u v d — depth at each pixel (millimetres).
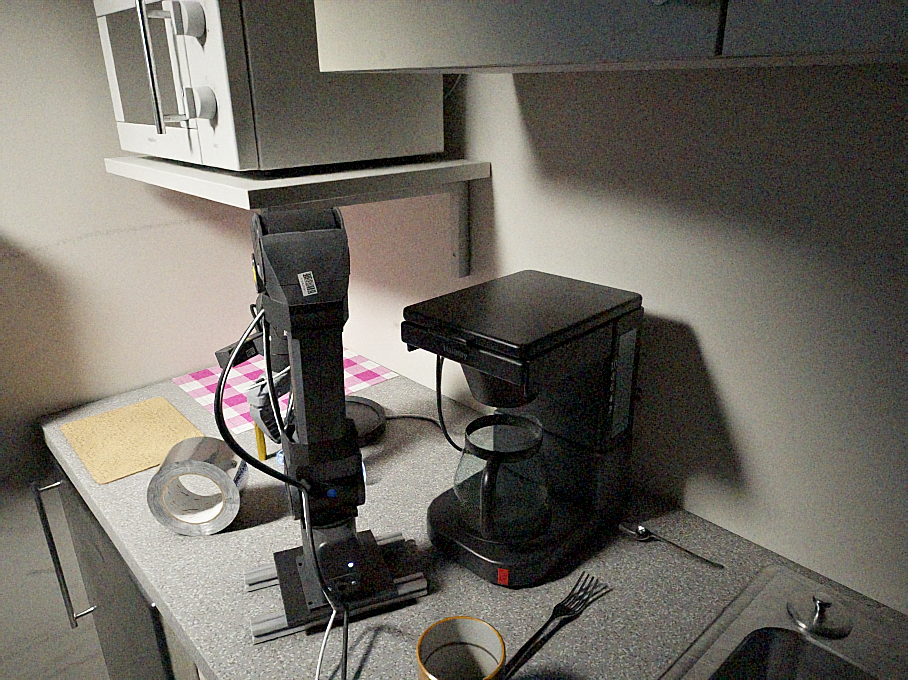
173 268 1350
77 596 1393
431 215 1206
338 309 632
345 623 714
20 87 1100
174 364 1404
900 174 658
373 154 978
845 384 748
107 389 1324
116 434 1173
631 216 897
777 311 784
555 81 932
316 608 741
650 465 982
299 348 635
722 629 739
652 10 461
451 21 602
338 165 1031
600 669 694
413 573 834
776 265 771
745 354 827
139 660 1060
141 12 844
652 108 835
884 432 730
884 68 646
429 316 753
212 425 1206
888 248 682
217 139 867
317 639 737
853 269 712
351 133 943
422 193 1047
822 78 687
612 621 756
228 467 891
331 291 629
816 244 733
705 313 853
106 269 1264
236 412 1250
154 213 1296
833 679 715
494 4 561
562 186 970
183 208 1332
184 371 1423
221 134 854
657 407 946
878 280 697
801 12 394
